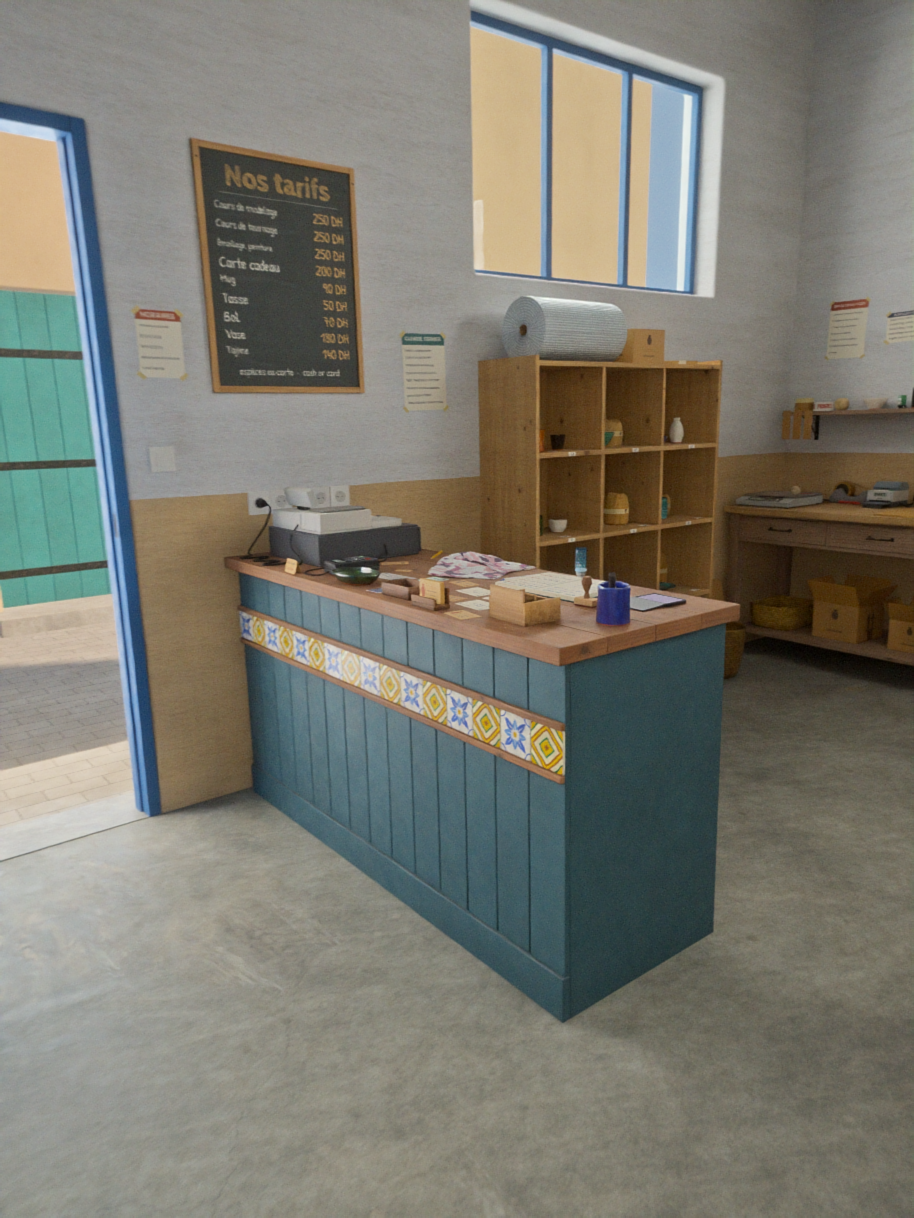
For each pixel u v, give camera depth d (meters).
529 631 1.907
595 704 1.889
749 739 3.680
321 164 3.078
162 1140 1.707
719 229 4.473
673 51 4.070
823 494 5.012
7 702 4.424
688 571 4.405
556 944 1.979
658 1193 1.567
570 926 1.956
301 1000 2.093
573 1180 1.595
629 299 4.154
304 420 3.208
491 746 2.042
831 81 4.657
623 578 4.238
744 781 3.264
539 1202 1.553
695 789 2.174
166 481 2.932
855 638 4.531
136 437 2.850
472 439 3.705
